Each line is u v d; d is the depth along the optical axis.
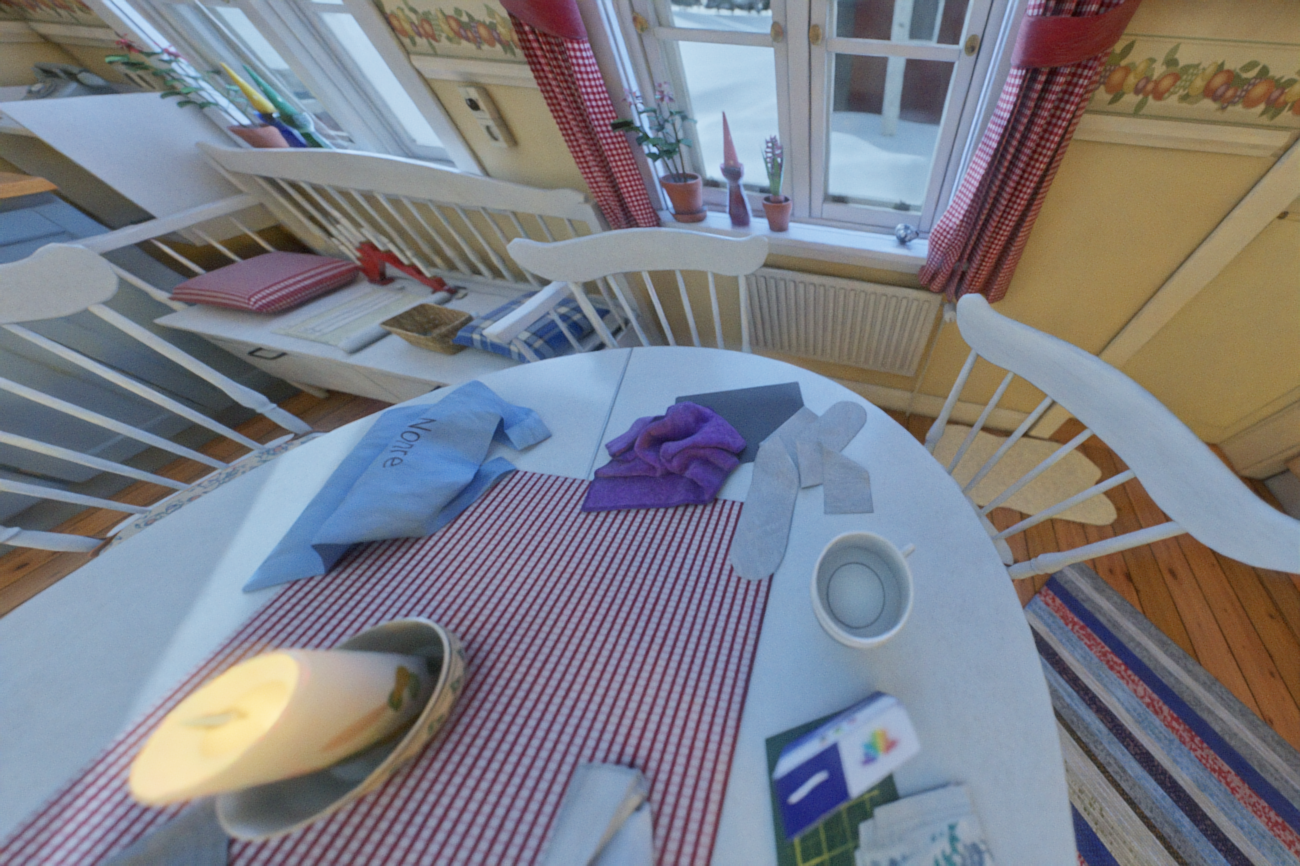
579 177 1.125
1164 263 0.948
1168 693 0.971
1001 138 0.742
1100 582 1.167
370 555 0.446
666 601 0.427
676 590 0.436
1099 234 0.928
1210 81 0.683
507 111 1.015
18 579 1.035
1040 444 1.558
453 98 1.020
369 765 0.314
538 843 0.298
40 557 1.077
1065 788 0.335
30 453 1.070
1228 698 0.970
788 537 0.490
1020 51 0.633
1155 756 0.882
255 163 1.204
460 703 0.356
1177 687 0.981
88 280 0.644
